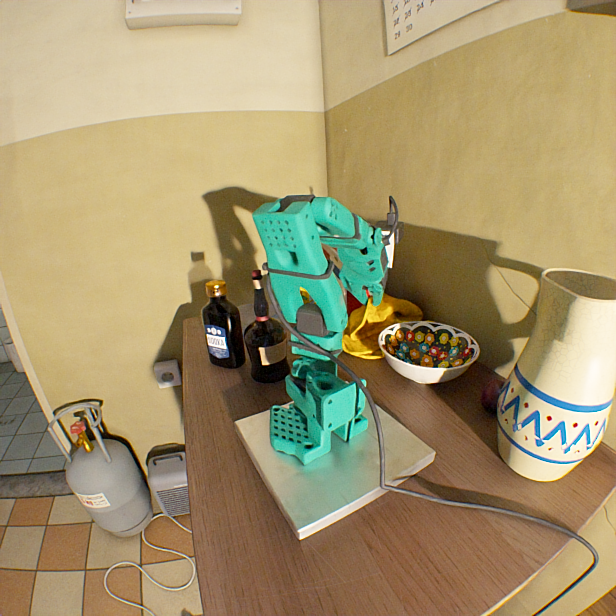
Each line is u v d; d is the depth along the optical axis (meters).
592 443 0.203
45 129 0.601
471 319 0.480
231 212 0.854
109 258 0.775
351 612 0.166
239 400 0.421
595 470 0.236
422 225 0.559
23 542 0.697
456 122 0.422
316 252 0.272
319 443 0.297
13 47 0.475
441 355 0.471
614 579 0.205
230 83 0.731
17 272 0.685
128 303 0.832
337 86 0.737
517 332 0.395
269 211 0.259
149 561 0.752
